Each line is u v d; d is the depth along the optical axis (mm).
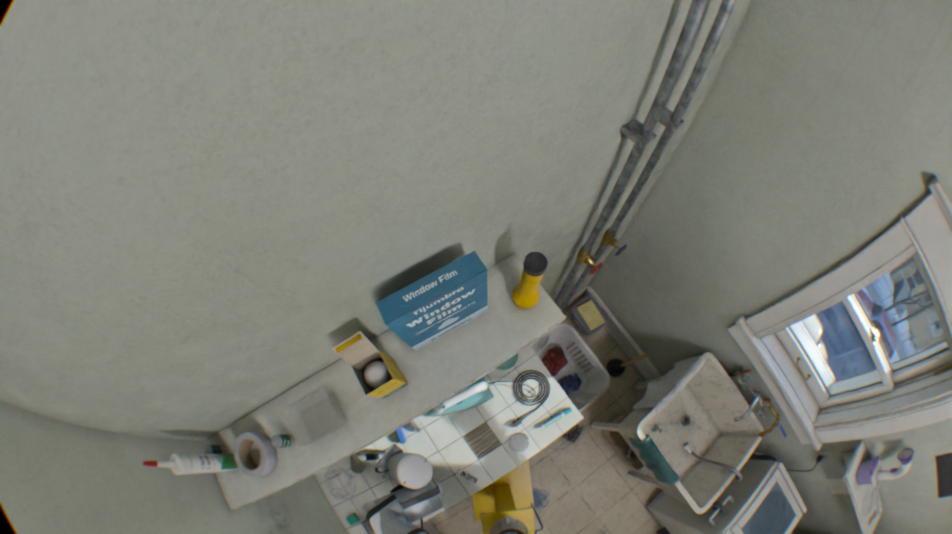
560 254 1109
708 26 457
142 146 141
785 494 836
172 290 255
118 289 189
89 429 204
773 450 1047
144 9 71
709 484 1026
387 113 297
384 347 708
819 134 483
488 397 1107
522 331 728
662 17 379
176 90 137
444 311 589
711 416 1361
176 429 435
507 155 480
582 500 1637
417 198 437
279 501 685
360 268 481
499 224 651
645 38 408
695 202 1035
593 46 373
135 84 104
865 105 311
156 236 202
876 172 357
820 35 326
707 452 1276
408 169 382
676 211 1146
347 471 1001
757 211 800
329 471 988
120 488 205
